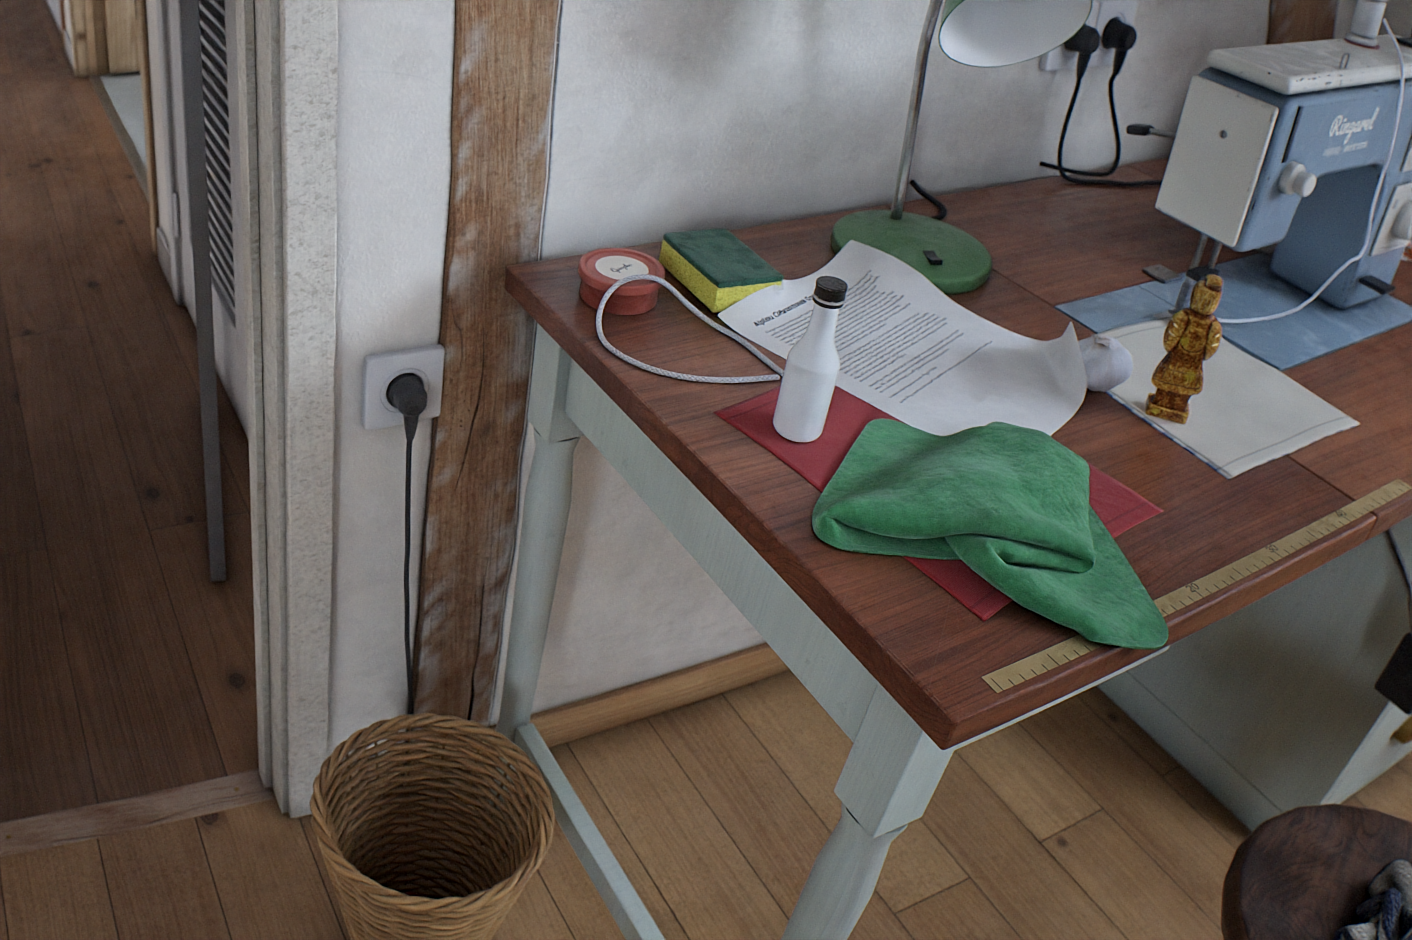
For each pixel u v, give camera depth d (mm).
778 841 1298
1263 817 1179
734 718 1481
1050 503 688
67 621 1704
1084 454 774
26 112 3751
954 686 594
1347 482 713
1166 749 1333
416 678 1330
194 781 1436
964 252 1031
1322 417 785
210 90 2067
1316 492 707
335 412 1132
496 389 1168
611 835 1330
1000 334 933
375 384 1117
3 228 2957
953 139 1208
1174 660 1321
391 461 1178
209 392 1617
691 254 1015
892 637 633
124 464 2056
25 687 1585
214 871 1313
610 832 1334
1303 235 962
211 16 1925
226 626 1691
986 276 1010
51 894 1284
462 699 1367
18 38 4549
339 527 1199
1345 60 815
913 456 777
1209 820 1224
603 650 1416
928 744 642
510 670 1263
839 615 664
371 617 1272
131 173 3260
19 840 1350
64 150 3435
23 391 2275
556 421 1090
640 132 1086
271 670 1315
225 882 1298
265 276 1074
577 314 992
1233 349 890
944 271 1003
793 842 1294
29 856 1332
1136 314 952
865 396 859
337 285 1069
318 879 1299
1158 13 1224
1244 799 1208
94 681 1595
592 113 1062
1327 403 802
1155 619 616
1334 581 1091
